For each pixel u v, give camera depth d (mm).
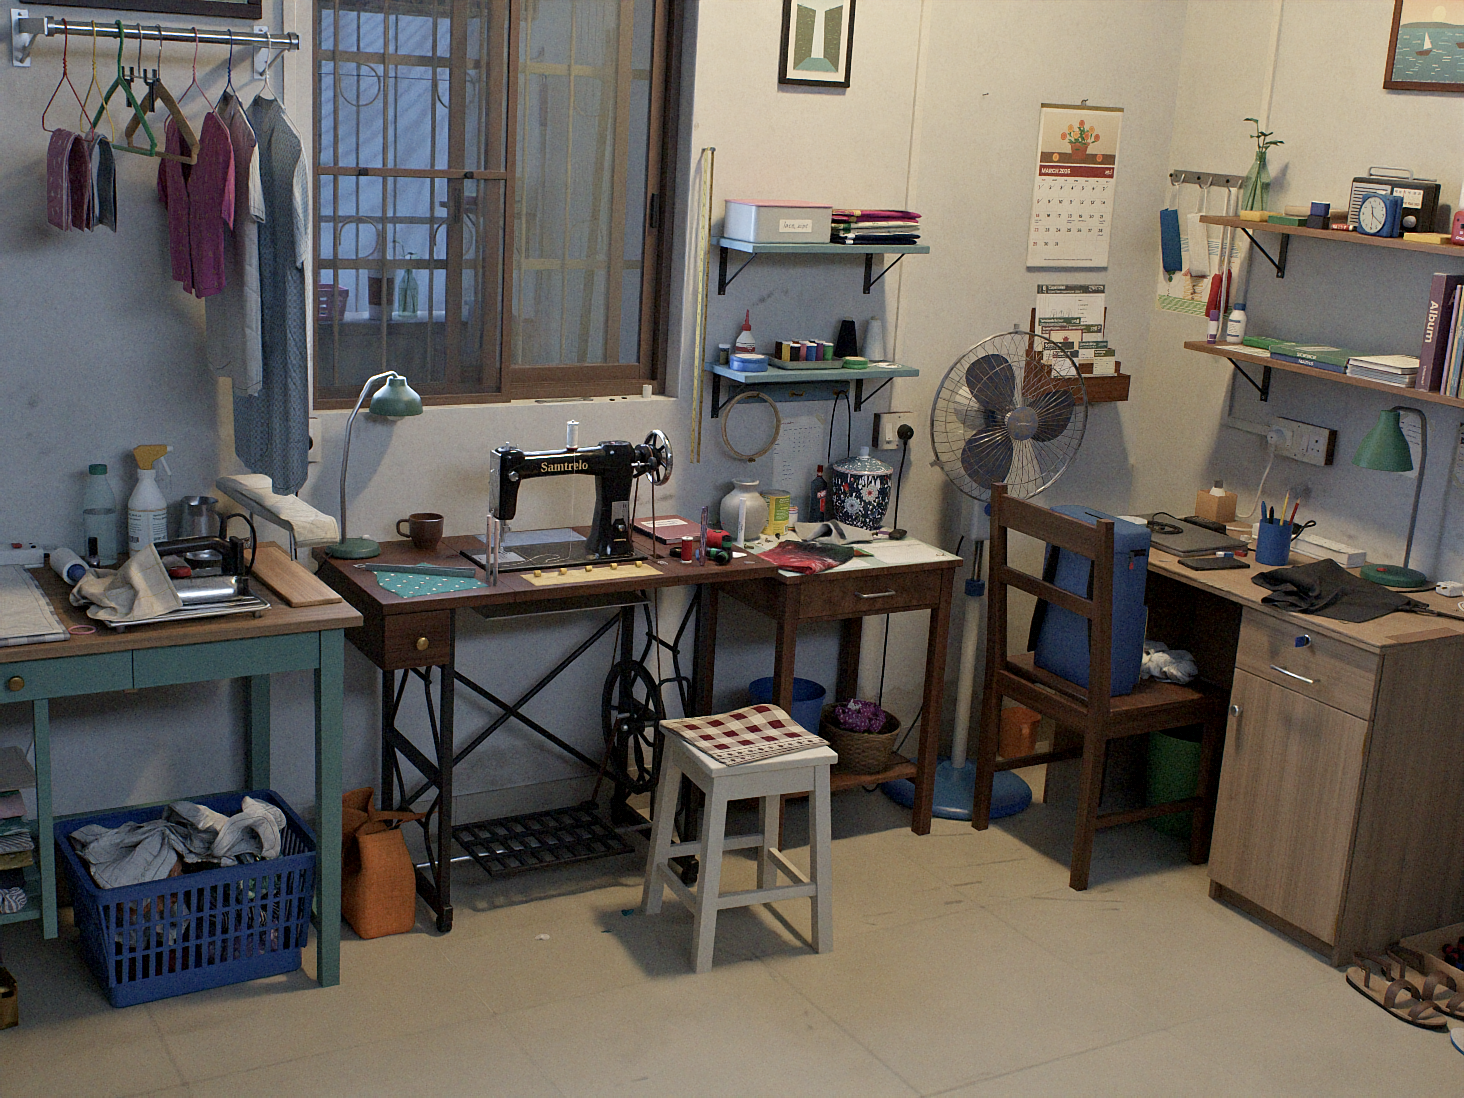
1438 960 3872
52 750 3777
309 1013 3493
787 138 4300
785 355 4324
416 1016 3505
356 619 3398
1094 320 4910
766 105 4250
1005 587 4392
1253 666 4049
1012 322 4784
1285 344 4499
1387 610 3966
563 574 3833
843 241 4233
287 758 4049
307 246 3348
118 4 3466
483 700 4265
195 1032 3401
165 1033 3391
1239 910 4190
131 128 3482
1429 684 3849
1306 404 4569
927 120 4489
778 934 3934
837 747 4457
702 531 3938
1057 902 4174
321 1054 3352
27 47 3335
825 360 4338
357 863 3881
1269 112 4594
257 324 3359
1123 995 3757
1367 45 4320
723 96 4187
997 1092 3362
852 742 4419
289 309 3402
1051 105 4660
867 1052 3474
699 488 4421
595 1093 3278
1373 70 4310
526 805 4388
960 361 4729
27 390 3573
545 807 4417
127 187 3573
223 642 3313
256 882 3522
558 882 4121
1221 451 4835
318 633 3402
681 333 4293
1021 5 4545
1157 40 4794
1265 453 4701
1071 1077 3429
